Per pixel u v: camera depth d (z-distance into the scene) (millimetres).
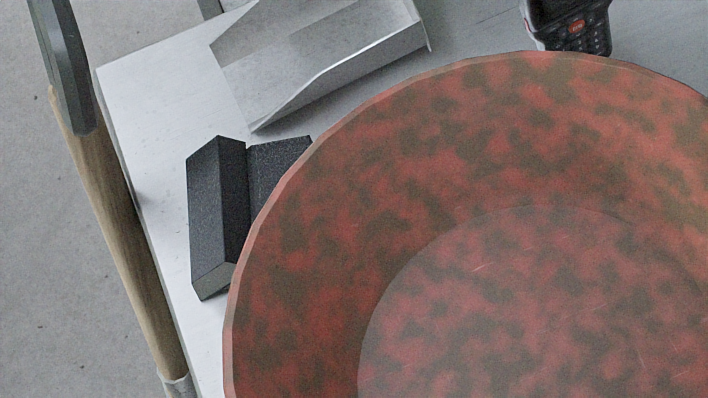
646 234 1144
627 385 1102
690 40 1203
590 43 1170
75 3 2312
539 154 1149
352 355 1145
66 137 1137
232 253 1138
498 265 1156
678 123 1081
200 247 1161
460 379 1127
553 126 1130
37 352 2098
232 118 1252
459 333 1141
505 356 1127
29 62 2286
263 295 1087
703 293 1118
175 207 1230
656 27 1213
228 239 1141
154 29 2268
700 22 1207
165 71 1281
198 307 1192
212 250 1147
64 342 2096
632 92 1088
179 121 1260
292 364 1098
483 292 1150
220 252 1138
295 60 1260
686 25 1208
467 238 1169
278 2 1252
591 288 1135
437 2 1259
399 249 1169
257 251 1083
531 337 1129
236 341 1058
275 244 1095
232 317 1062
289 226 1102
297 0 1258
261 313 1083
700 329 1108
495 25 1240
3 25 2321
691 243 1123
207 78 1271
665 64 1199
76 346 2091
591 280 1138
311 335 1120
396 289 1164
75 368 2078
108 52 2267
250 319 1073
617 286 1132
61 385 2072
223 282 1165
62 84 983
